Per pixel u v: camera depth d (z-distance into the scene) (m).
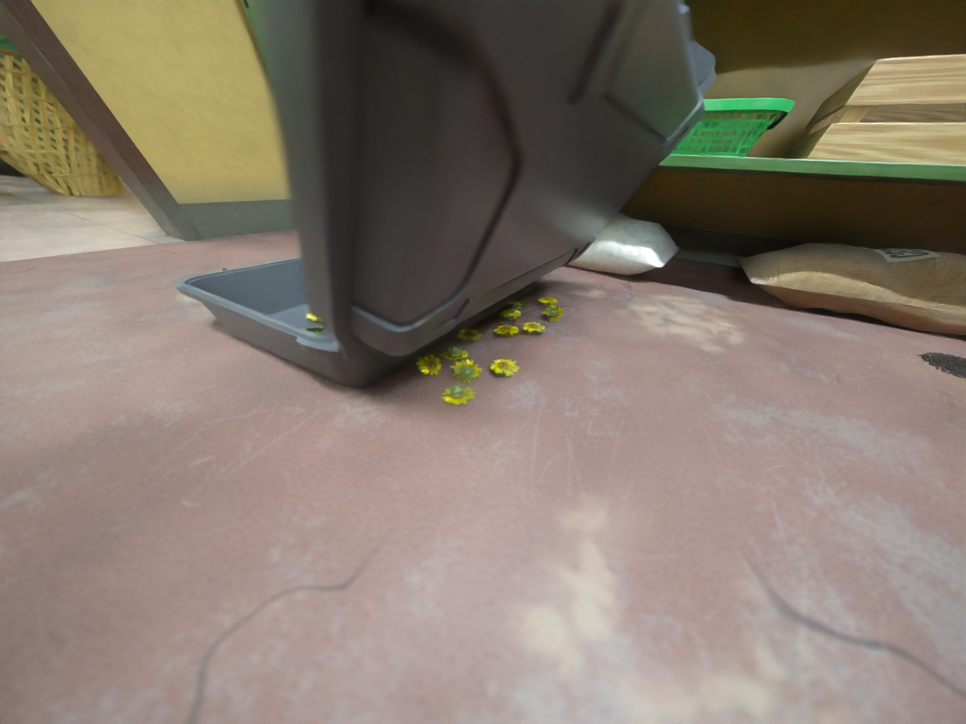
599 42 0.113
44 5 0.515
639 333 0.472
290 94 0.096
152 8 0.601
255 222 0.901
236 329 0.368
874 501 0.240
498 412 0.304
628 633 0.163
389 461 0.247
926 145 0.391
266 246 0.790
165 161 0.704
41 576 0.170
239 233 0.881
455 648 0.154
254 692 0.138
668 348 0.436
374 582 0.176
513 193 0.153
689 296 0.632
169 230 0.797
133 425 0.265
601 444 0.275
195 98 0.698
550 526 0.209
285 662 0.147
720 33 0.619
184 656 0.147
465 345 0.412
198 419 0.275
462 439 0.271
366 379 0.315
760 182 0.735
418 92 0.092
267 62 0.093
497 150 0.118
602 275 0.728
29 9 0.504
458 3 0.073
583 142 0.167
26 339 0.369
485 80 0.092
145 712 0.131
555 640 0.159
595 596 0.176
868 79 0.379
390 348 0.213
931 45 0.523
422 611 0.166
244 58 0.733
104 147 0.654
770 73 0.622
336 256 0.152
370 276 0.166
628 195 0.416
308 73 0.089
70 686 0.137
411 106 0.096
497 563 0.188
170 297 0.493
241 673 0.143
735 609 0.174
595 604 0.173
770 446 0.284
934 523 0.226
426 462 0.248
